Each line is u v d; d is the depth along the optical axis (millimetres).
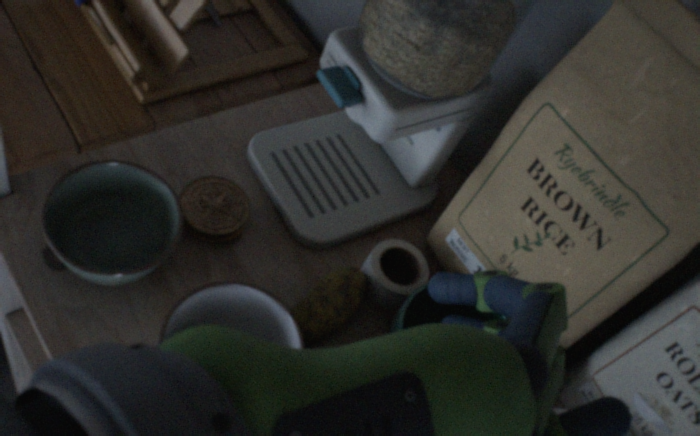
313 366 154
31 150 690
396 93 576
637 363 561
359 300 613
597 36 505
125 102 770
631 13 491
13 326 738
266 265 634
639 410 571
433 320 630
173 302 581
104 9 739
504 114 736
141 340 551
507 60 708
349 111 628
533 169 554
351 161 727
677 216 481
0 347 1373
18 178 600
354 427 148
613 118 501
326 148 727
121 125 749
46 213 530
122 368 123
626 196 503
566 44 645
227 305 560
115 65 798
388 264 679
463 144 801
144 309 568
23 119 710
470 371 168
